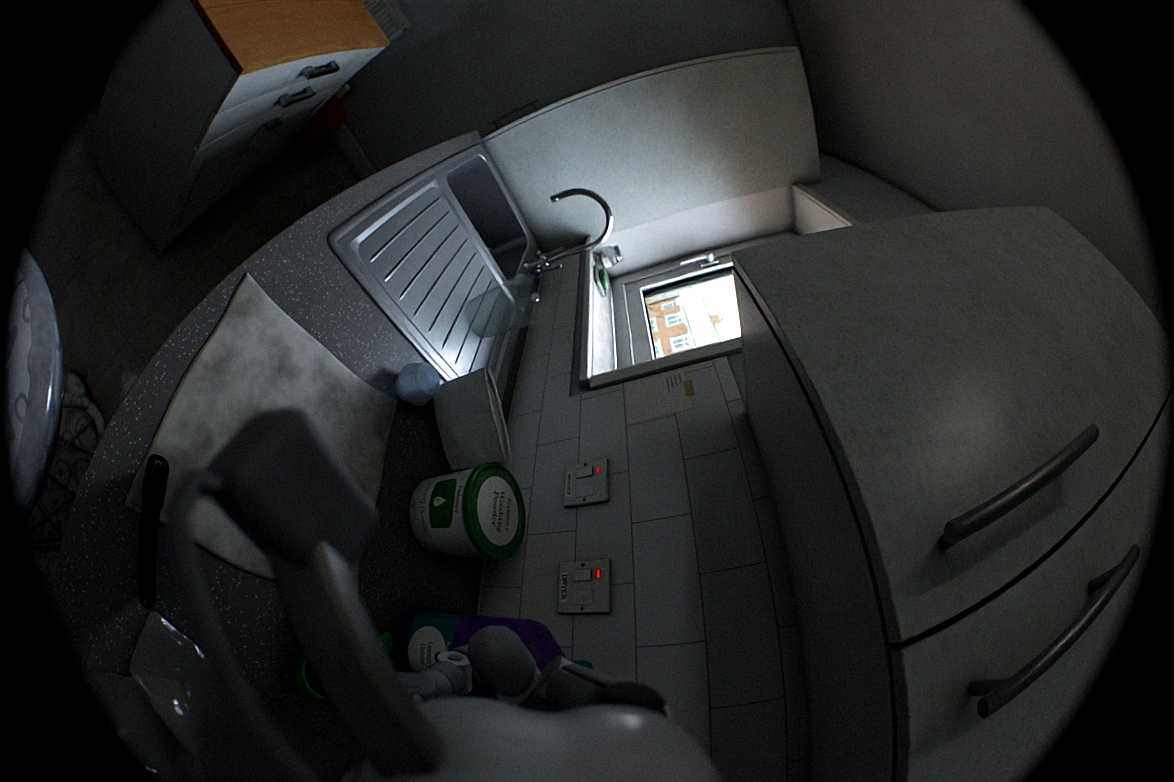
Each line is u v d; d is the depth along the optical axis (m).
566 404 0.776
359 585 0.336
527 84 1.184
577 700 0.061
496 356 0.841
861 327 0.226
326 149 1.194
